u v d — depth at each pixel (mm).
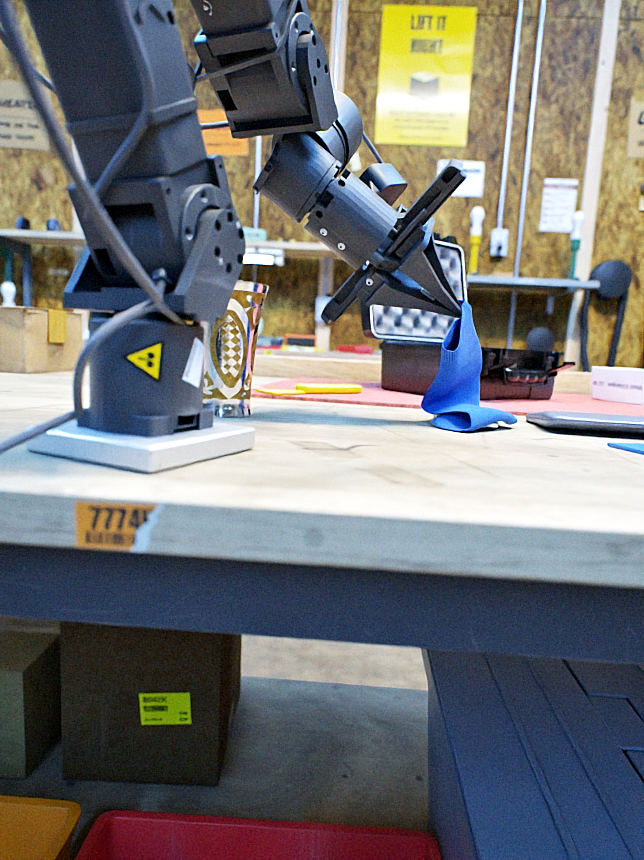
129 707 865
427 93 2650
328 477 283
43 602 293
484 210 2714
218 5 352
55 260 2850
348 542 229
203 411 327
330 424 475
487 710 615
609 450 416
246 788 886
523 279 2482
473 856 446
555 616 281
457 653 728
